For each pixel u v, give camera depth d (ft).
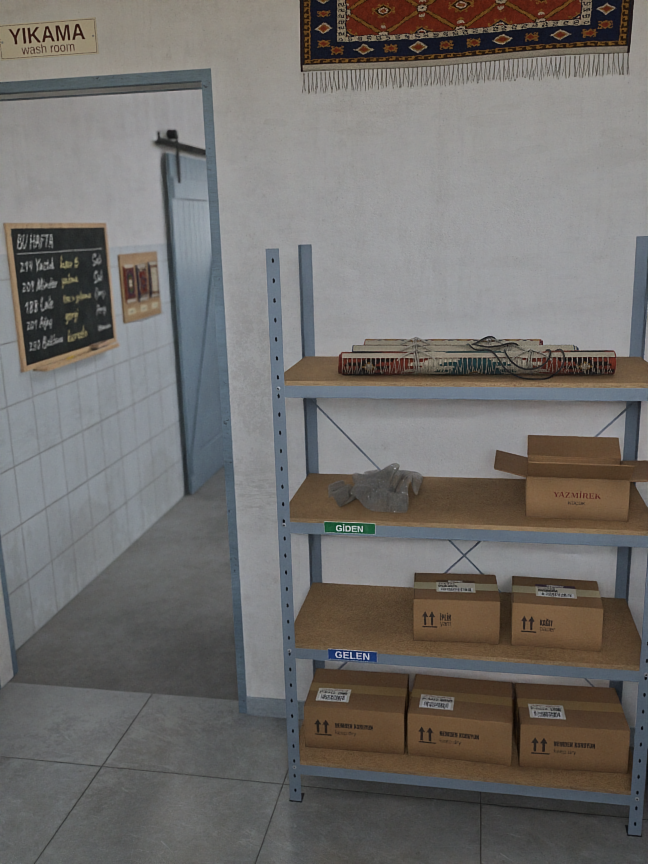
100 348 12.947
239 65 7.773
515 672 7.258
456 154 7.615
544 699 7.983
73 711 9.619
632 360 7.531
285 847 7.413
